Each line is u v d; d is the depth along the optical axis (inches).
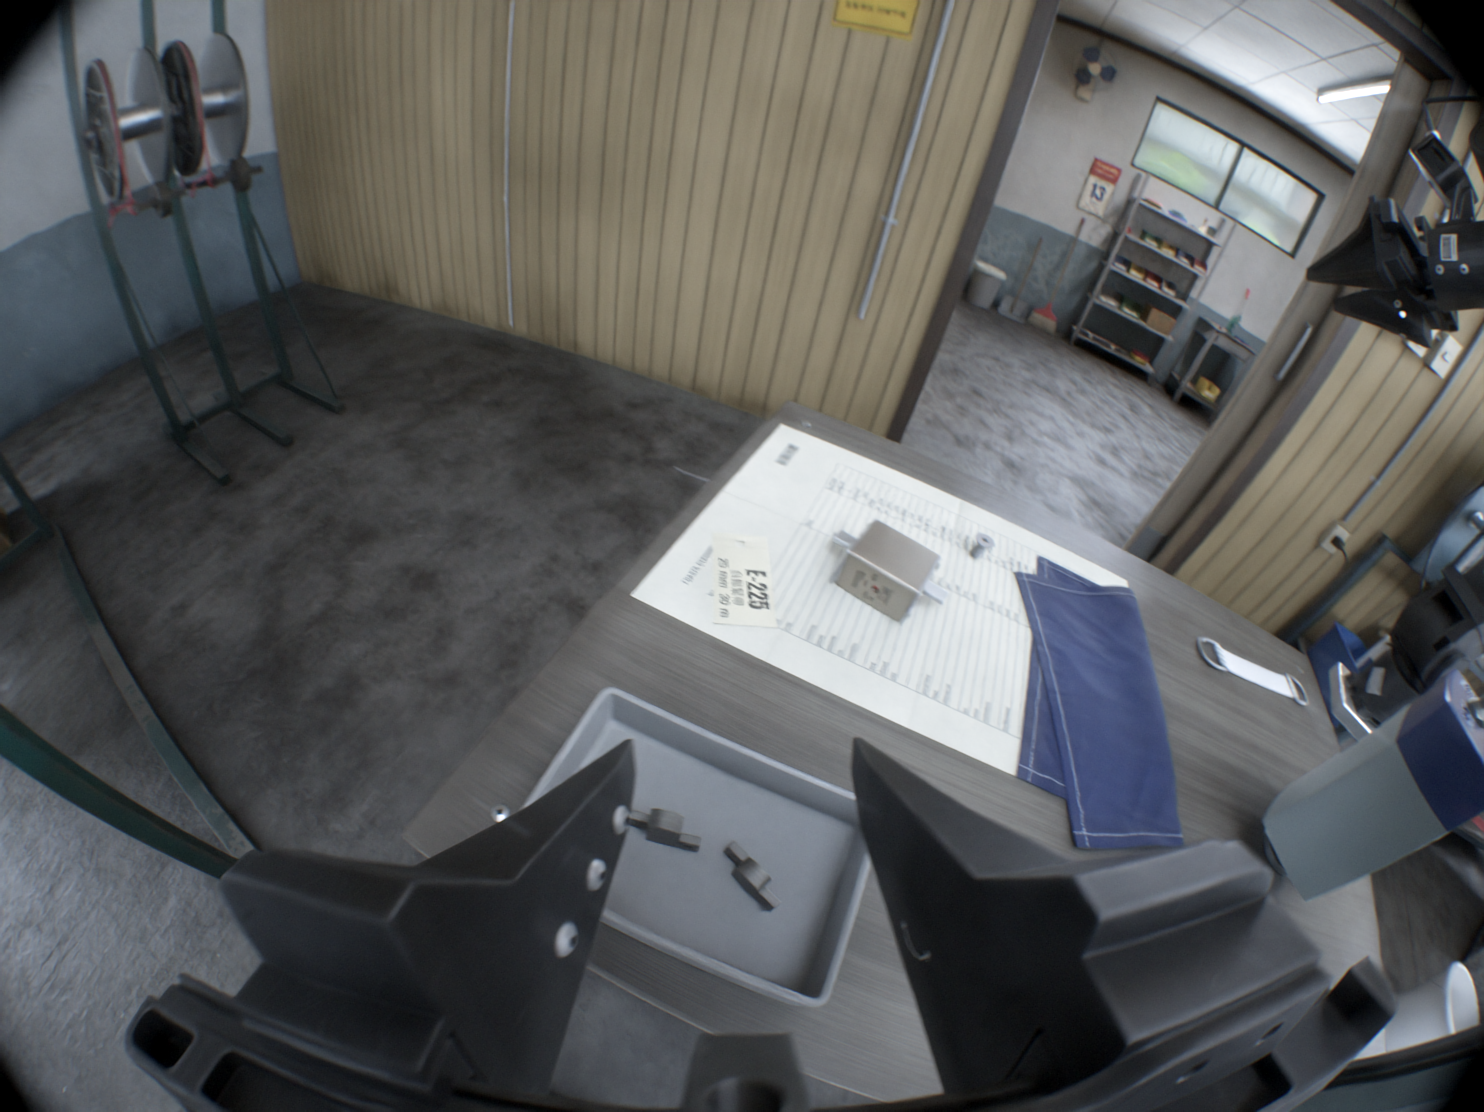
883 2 37.67
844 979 6.99
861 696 10.81
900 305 60.80
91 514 44.48
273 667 38.93
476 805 7.98
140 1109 12.58
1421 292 6.14
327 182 82.09
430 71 59.35
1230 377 148.07
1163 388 162.12
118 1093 12.40
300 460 58.21
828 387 72.53
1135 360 156.99
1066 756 10.31
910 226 53.97
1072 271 157.17
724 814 8.58
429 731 38.82
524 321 87.24
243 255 87.96
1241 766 10.73
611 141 60.16
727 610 11.78
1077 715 11.14
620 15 47.24
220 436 59.23
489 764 8.52
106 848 23.54
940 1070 2.56
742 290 68.33
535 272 79.48
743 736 9.79
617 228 69.02
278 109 72.27
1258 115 89.38
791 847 8.34
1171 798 9.52
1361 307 8.60
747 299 68.92
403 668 42.10
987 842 2.79
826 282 63.11
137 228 60.46
